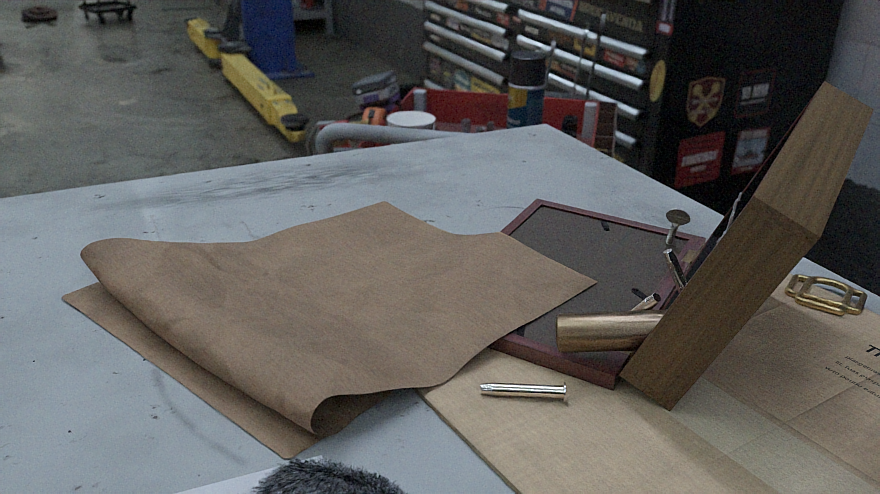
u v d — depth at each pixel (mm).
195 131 3873
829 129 492
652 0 1904
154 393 504
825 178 442
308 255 672
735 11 1955
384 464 449
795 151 454
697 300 446
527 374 523
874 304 624
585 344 498
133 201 777
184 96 4419
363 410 490
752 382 520
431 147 939
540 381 516
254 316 545
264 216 752
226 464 447
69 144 3667
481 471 446
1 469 440
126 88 4543
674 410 492
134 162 3473
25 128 3862
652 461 450
